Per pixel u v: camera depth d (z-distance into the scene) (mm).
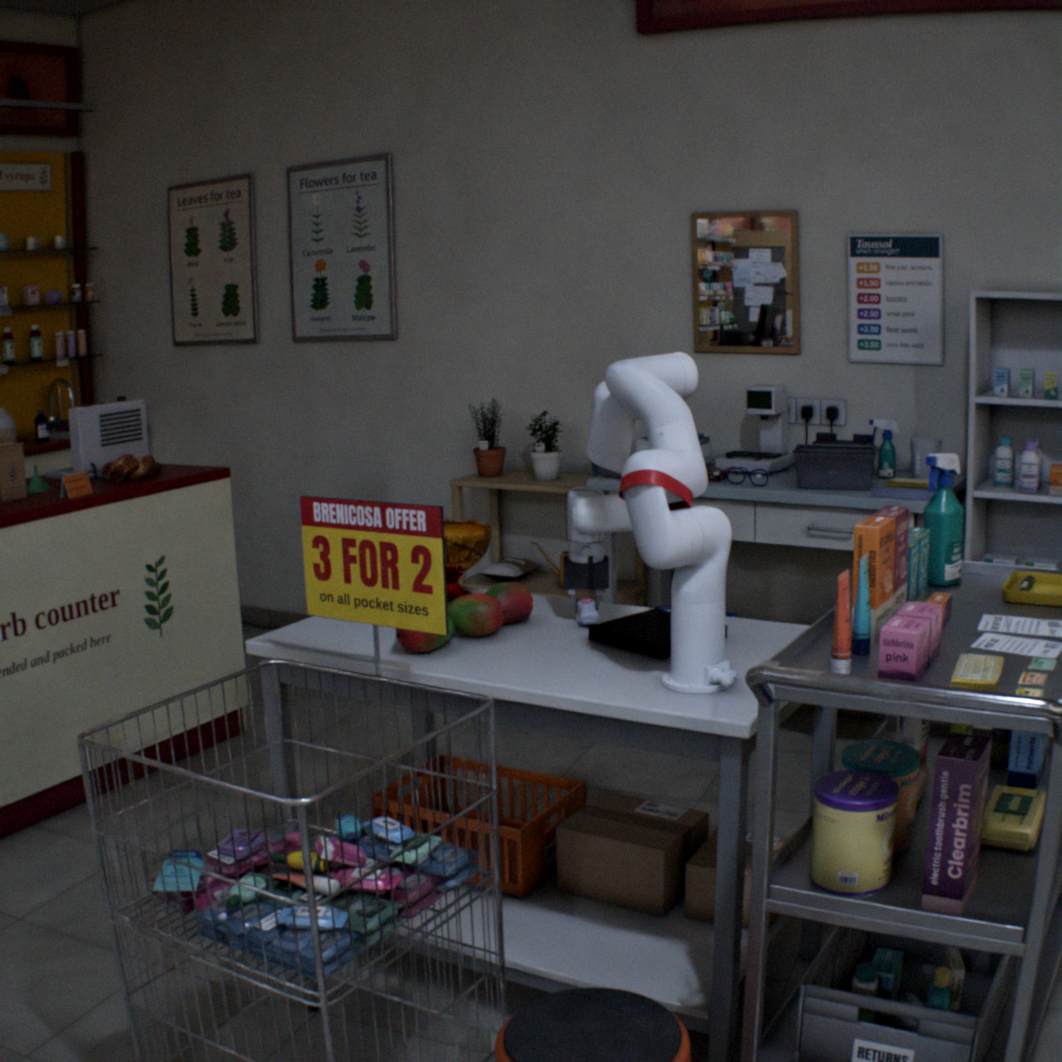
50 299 5376
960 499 3773
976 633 1887
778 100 3812
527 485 4251
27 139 5281
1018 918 1627
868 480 3482
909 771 1829
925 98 3561
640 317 4231
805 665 1767
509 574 4425
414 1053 2276
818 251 3855
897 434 3842
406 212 4644
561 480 4335
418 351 4740
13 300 5323
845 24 3636
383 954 1797
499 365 4564
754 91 3846
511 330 4508
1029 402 3316
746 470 3631
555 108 4232
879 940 2143
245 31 4890
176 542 3756
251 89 4929
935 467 2151
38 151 5325
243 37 4901
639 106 4067
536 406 4516
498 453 4431
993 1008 1783
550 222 4336
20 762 3263
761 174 3898
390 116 4596
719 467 3890
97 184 5529
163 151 5260
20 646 3246
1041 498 3350
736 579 4238
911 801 1848
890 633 1654
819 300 3888
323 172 4800
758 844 1742
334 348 4951
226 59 4972
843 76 3681
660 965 2284
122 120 5368
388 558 2088
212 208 5148
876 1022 1928
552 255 4359
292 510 5237
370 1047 2296
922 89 3559
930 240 3646
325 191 4812
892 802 1720
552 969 2285
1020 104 3408
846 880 1731
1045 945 2136
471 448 4699
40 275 5444
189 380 5422
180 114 5167
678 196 4066
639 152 4104
